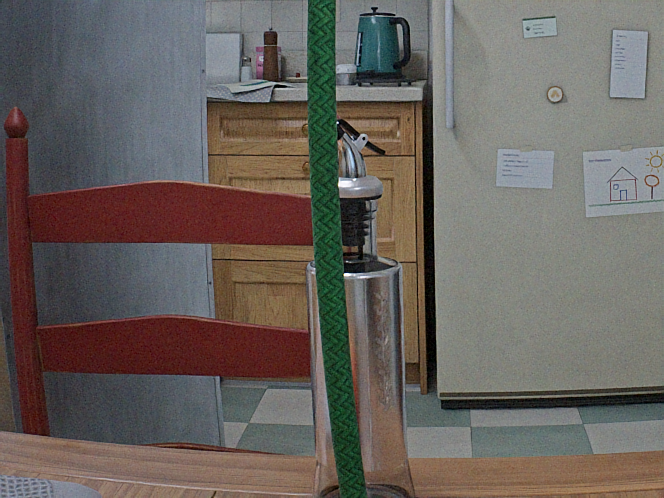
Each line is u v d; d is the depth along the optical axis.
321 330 0.383
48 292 1.133
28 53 1.114
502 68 2.796
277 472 0.646
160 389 1.303
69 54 1.175
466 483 0.640
